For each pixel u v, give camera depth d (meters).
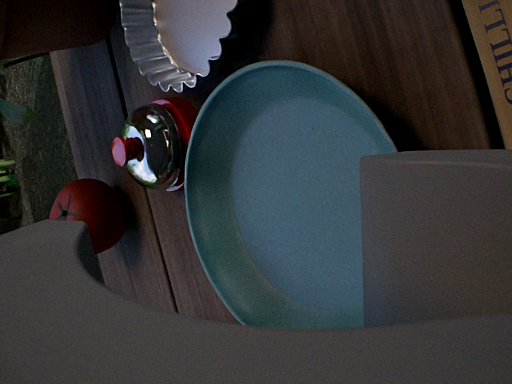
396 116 0.189
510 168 0.058
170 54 0.295
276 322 0.245
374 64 0.192
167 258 0.348
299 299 0.244
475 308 0.070
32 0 0.281
